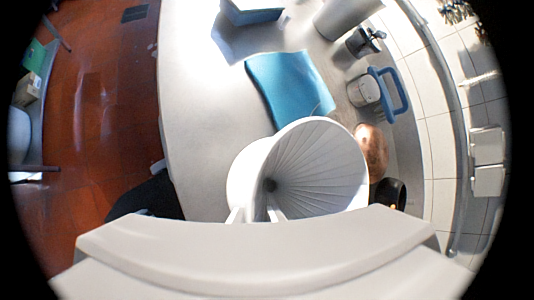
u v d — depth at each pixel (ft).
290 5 0.920
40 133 1.064
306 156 0.428
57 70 1.596
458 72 0.469
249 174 0.471
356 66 1.112
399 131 1.158
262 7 0.618
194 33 0.593
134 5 2.731
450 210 0.656
